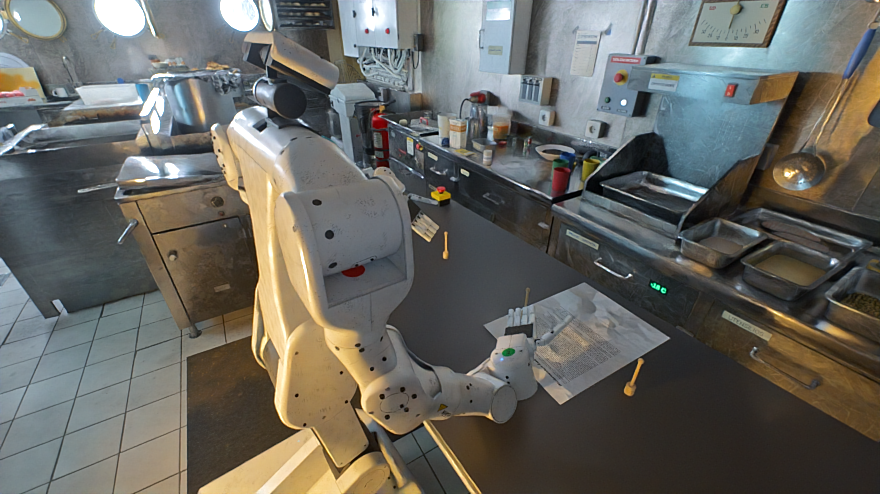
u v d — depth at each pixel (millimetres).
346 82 5647
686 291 1154
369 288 436
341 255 402
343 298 419
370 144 3652
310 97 4945
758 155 1300
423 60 3270
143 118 2028
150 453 1525
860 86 1137
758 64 1331
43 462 1495
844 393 887
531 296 1163
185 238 1821
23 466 1482
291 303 629
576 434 766
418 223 1277
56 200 2000
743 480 687
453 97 3022
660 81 1287
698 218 1272
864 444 745
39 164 1904
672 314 1214
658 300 1245
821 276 965
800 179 1313
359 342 475
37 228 2009
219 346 2040
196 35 4517
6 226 1941
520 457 725
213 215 1845
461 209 1729
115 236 2208
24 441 1572
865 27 1099
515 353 767
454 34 2793
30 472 1461
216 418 1660
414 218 1264
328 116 4305
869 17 1088
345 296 420
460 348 974
